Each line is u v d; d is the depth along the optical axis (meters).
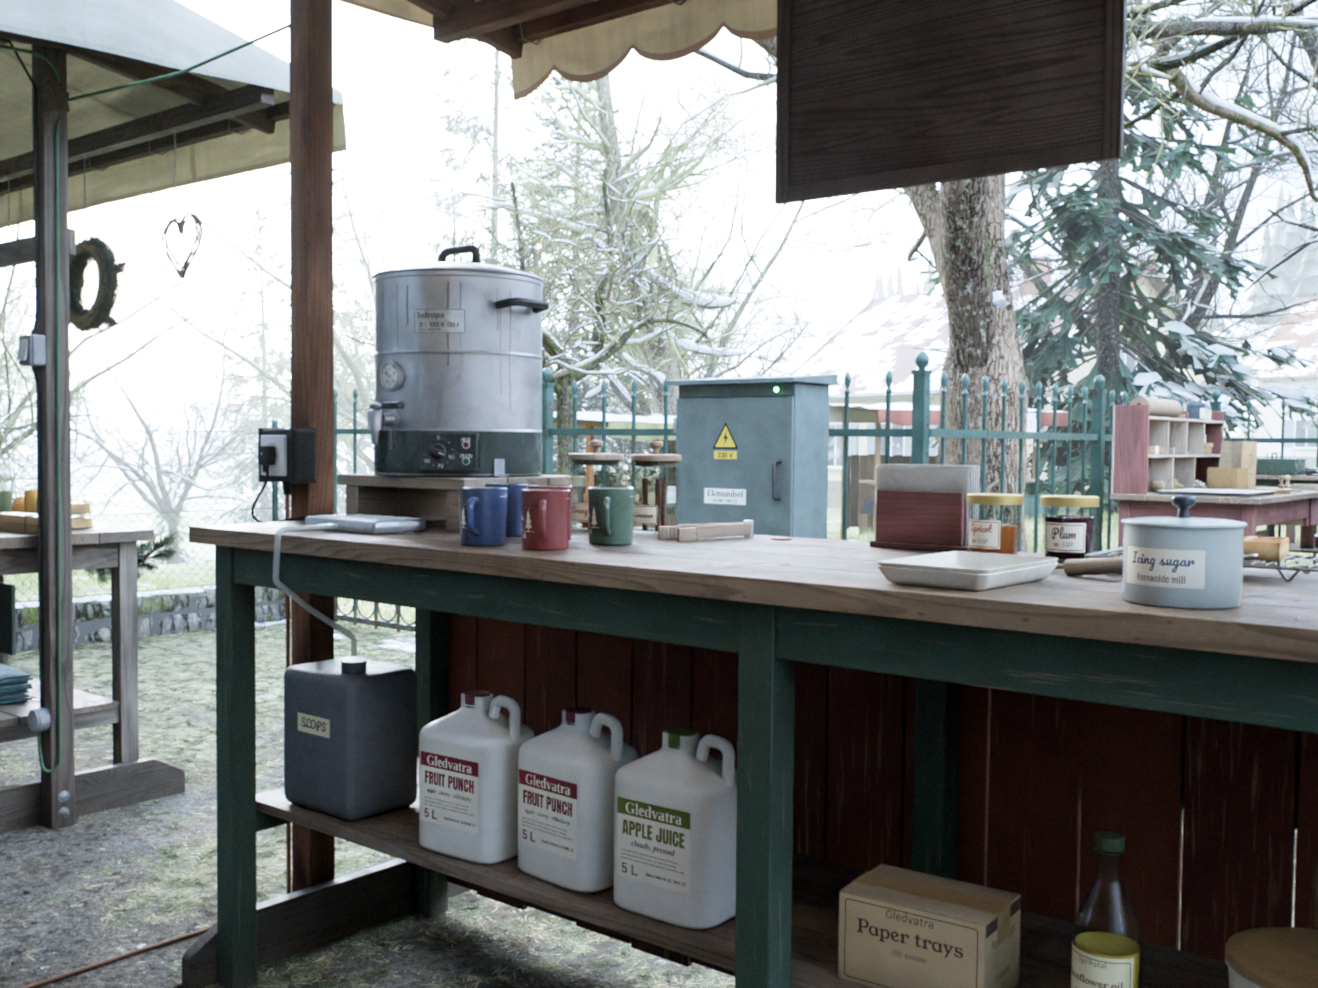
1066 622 1.318
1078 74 2.034
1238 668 1.250
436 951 2.617
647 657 2.448
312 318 2.612
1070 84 2.043
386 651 6.272
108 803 3.594
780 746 1.619
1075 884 1.918
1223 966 1.709
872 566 1.731
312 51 2.589
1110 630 1.289
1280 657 1.187
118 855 3.201
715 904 1.820
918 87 2.215
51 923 2.749
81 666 5.838
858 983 1.641
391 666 2.426
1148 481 5.856
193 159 4.185
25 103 4.051
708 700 2.356
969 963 1.551
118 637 3.650
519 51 3.139
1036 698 1.949
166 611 6.812
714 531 2.181
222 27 3.348
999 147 2.123
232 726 2.396
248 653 2.417
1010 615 1.357
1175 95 9.398
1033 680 1.385
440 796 2.128
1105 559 1.585
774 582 1.551
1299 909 1.719
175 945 2.636
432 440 2.321
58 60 3.344
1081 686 1.351
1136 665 1.313
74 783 3.448
